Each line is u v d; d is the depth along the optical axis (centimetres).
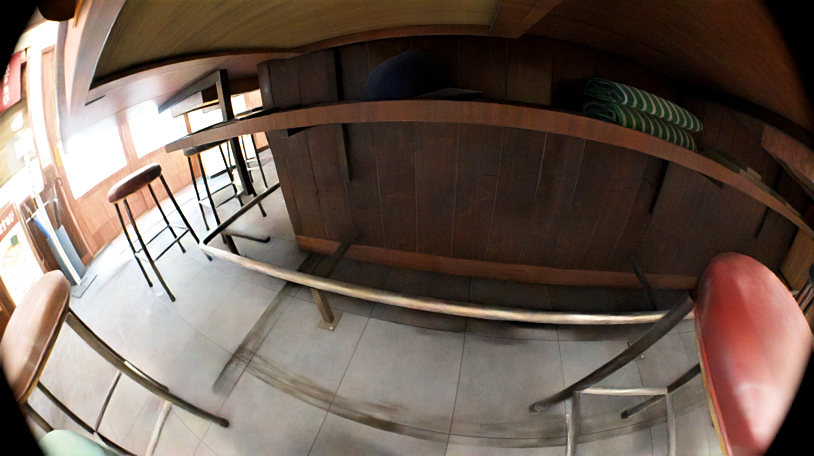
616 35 23.8
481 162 64.5
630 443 26.4
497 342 63.3
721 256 10.8
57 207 47.9
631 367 44.8
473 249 80.7
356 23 21.5
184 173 201.8
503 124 32.7
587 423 36.7
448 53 51.0
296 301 79.4
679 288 61.6
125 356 44.2
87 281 69.7
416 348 64.1
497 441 39.5
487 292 80.0
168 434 29.5
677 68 22.3
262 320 71.5
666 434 21.9
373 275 90.1
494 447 38.3
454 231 78.8
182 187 201.9
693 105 31.2
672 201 48.9
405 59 38.8
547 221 68.0
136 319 60.7
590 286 75.2
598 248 67.0
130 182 52.9
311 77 62.0
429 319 72.5
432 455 38.7
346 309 76.8
